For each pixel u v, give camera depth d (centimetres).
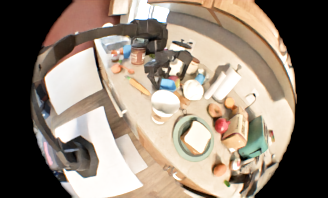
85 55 80.5
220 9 12.3
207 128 33.6
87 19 56.4
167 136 29.6
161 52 24.5
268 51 8.3
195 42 55.2
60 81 56.7
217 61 50.7
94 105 115.3
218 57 48.6
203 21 40.0
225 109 47.6
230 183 15.1
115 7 60.9
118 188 16.0
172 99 29.4
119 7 65.5
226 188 14.2
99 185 13.2
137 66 53.0
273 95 20.2
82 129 26.2
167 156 24.8
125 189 16.8
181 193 61.7
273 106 21.1
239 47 32.4
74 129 23.9
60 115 71.6
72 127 23.8
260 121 23.1
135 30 13.1
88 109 106.9
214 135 33.6
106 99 129.6
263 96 29.1
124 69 48.2
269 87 22.7
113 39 100.5
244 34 17.6
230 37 33.5
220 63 49.6
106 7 63.9
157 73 25.4
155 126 31.1
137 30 13.6
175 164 23.2
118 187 16.4
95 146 24.6
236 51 35.7
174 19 54.3
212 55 51.3
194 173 21.4
